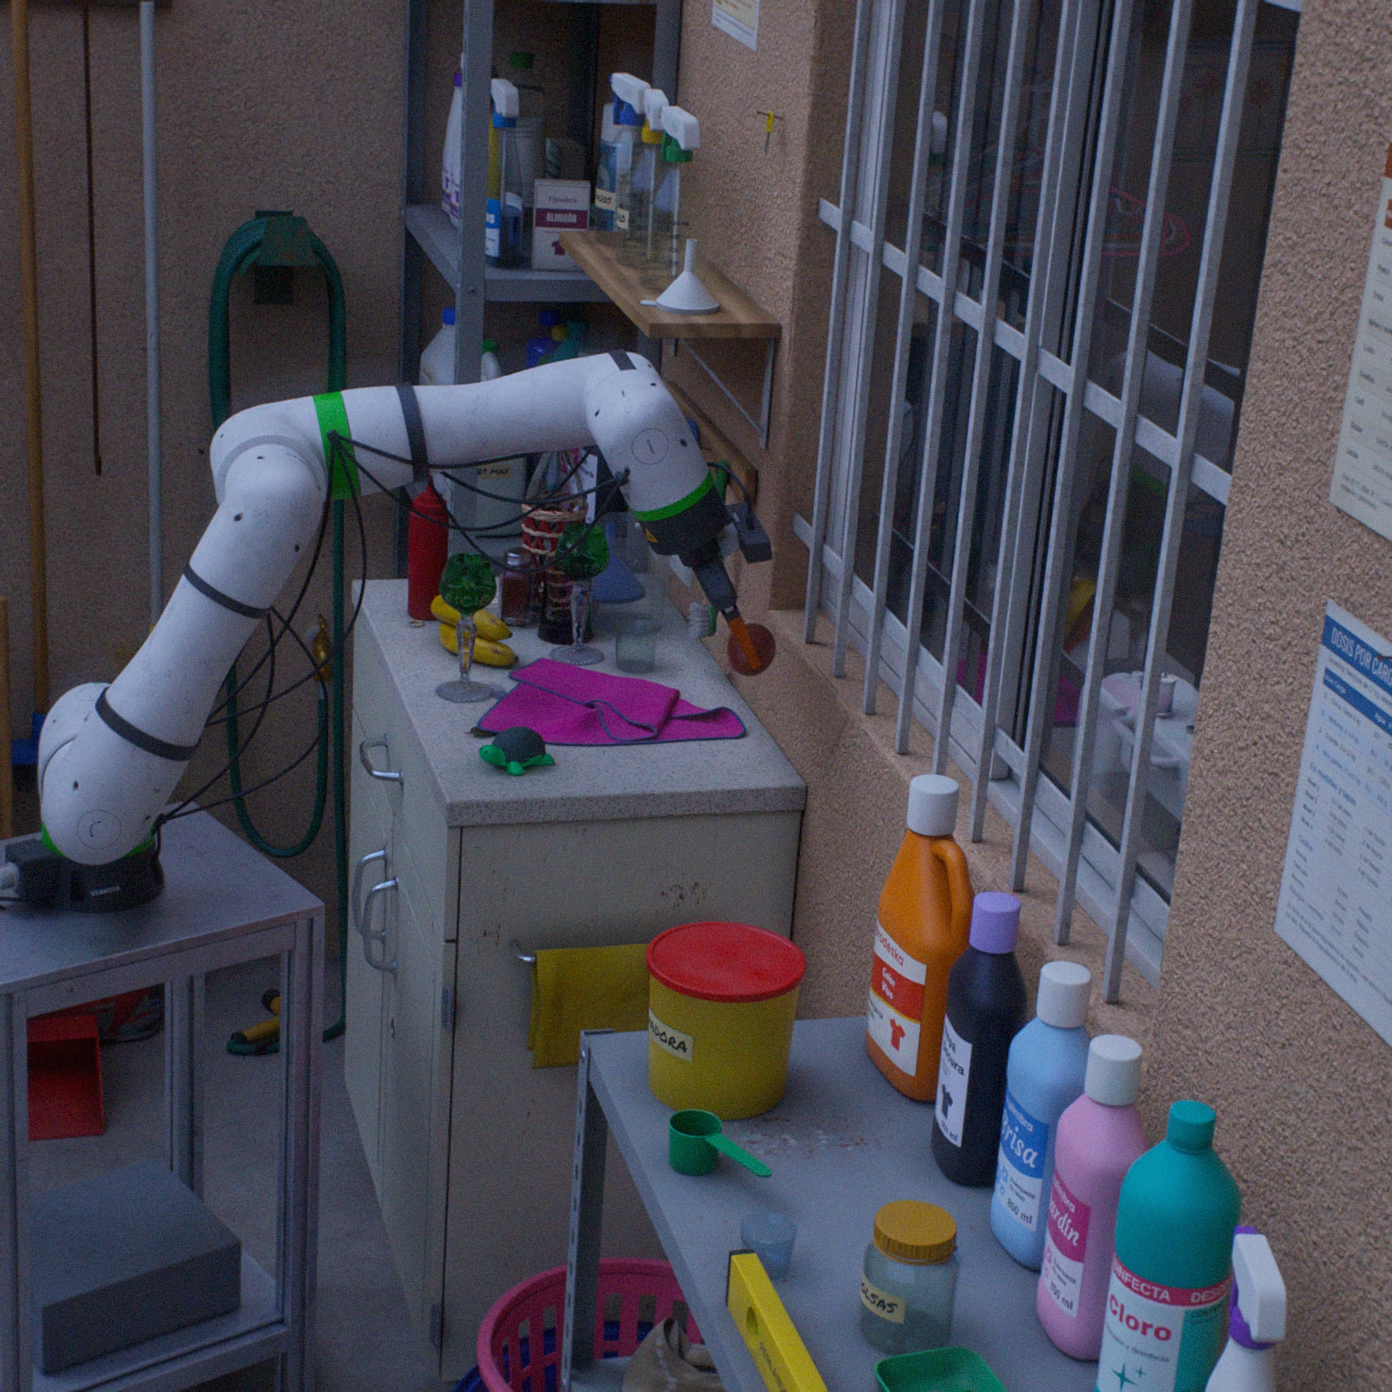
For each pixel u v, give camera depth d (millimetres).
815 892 3337
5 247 4218
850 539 3211
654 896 3360
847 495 3200
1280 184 2116
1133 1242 2082
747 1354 2238
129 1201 3574
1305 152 2077
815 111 3263
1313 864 2093
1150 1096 2406
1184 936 2326
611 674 3660
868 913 3142
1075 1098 2314
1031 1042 2337
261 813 4674
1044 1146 2334
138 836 3081
